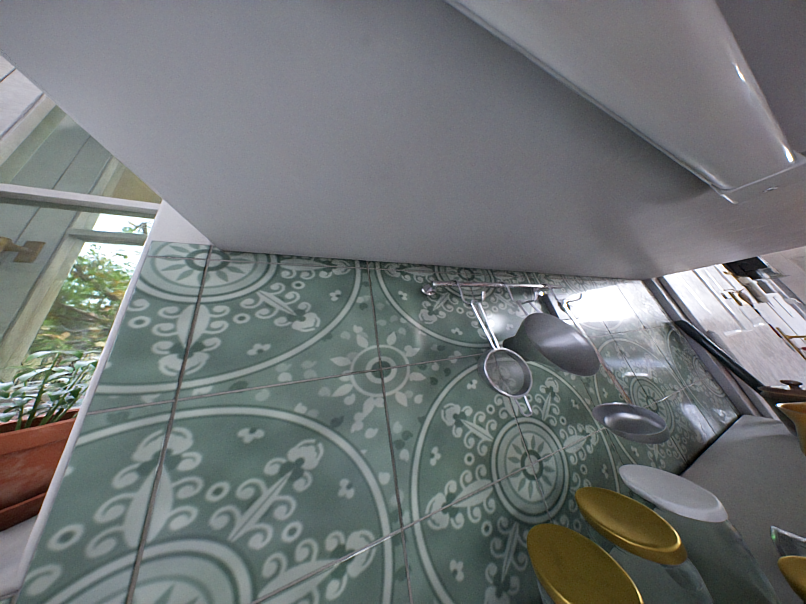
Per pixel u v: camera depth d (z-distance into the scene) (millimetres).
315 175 136
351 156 124
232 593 133
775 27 85
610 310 479
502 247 283
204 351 180
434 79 91
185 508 141
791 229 319
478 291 342
